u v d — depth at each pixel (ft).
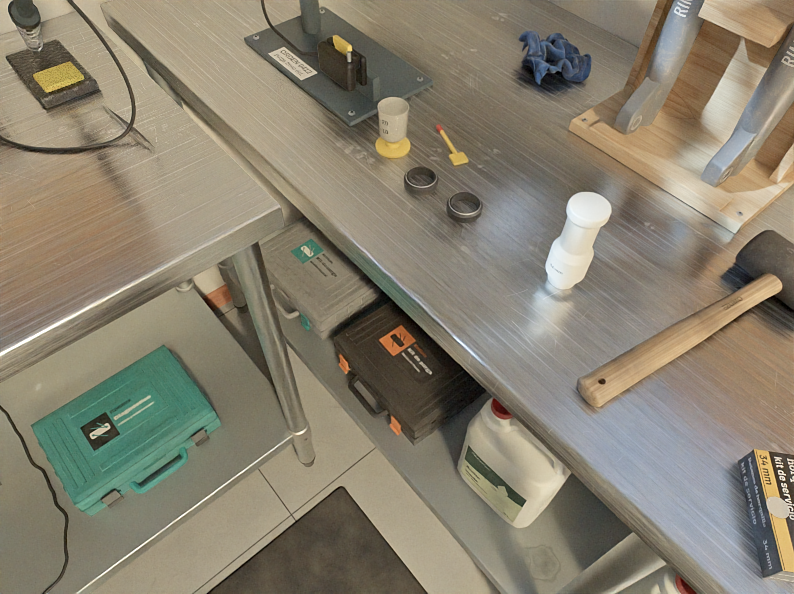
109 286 2.132
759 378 1.949
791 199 2.453
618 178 2.517
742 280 2.194
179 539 4.423
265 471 4.737
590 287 2.164
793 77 2.053
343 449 4.855
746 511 1.691
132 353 4.537
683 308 2.113
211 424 4.069
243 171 2.507
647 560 1.971
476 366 2.008
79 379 4.398
